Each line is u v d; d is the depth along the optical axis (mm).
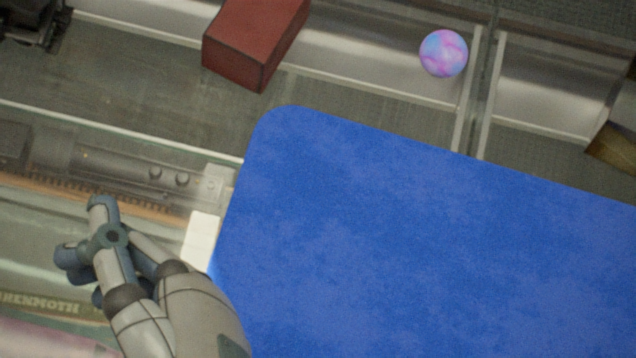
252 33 925
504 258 929
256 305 898
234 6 931
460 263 924
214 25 924
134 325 615
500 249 931
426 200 940
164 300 626
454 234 932
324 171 941
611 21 2122
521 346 905
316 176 939
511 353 903
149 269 646
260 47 922
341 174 941
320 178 939
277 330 893
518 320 912
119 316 620
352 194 936
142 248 654
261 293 902
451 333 904
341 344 894
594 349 909
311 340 893
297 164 941
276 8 934
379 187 940
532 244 935
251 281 904
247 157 940
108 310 625
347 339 895
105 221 649
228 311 647
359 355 892
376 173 944
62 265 685
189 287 631
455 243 930
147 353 608
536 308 917
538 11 2114
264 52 921
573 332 913
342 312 902
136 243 658
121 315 620
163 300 626
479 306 913
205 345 613
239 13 930
